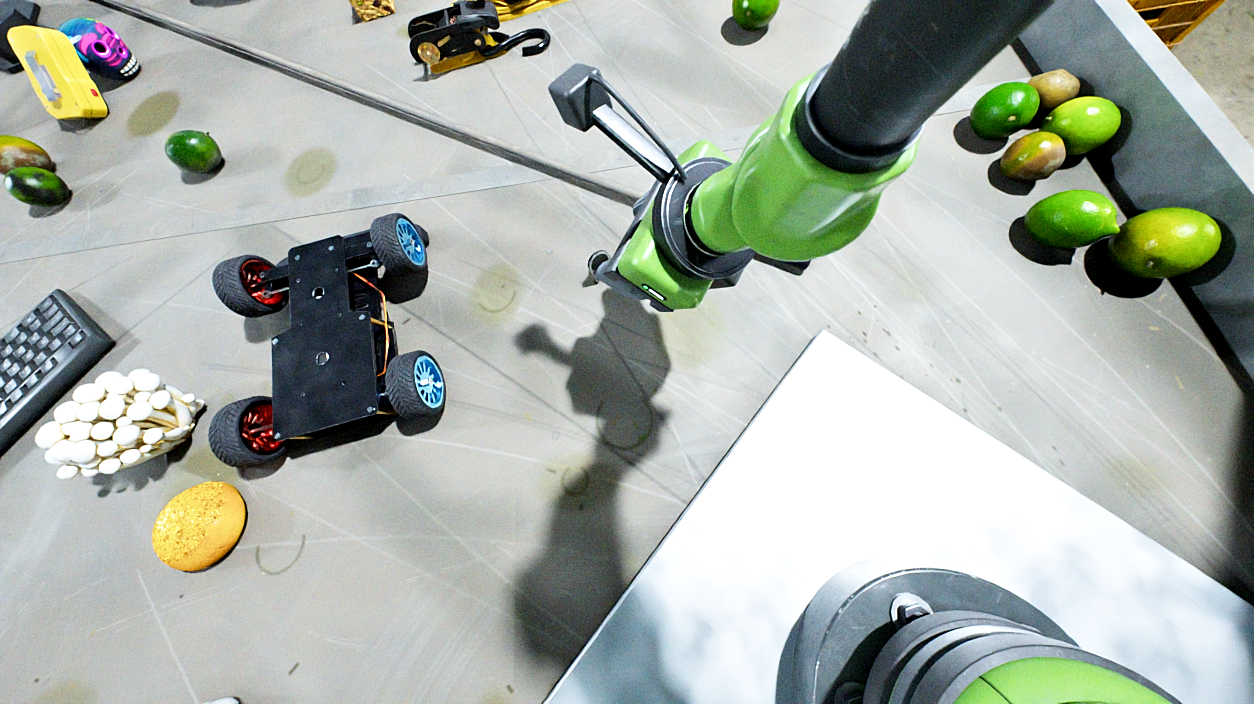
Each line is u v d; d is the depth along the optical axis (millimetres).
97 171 622
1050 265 395
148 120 651
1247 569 298
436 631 347
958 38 86
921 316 392
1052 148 393
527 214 496
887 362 381
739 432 374
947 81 97
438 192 525
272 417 420
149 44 731
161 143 628
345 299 411
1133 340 362
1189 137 360
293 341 404
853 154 124
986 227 417
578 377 413
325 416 380
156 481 429
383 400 389
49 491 439
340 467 409
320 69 647
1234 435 328
